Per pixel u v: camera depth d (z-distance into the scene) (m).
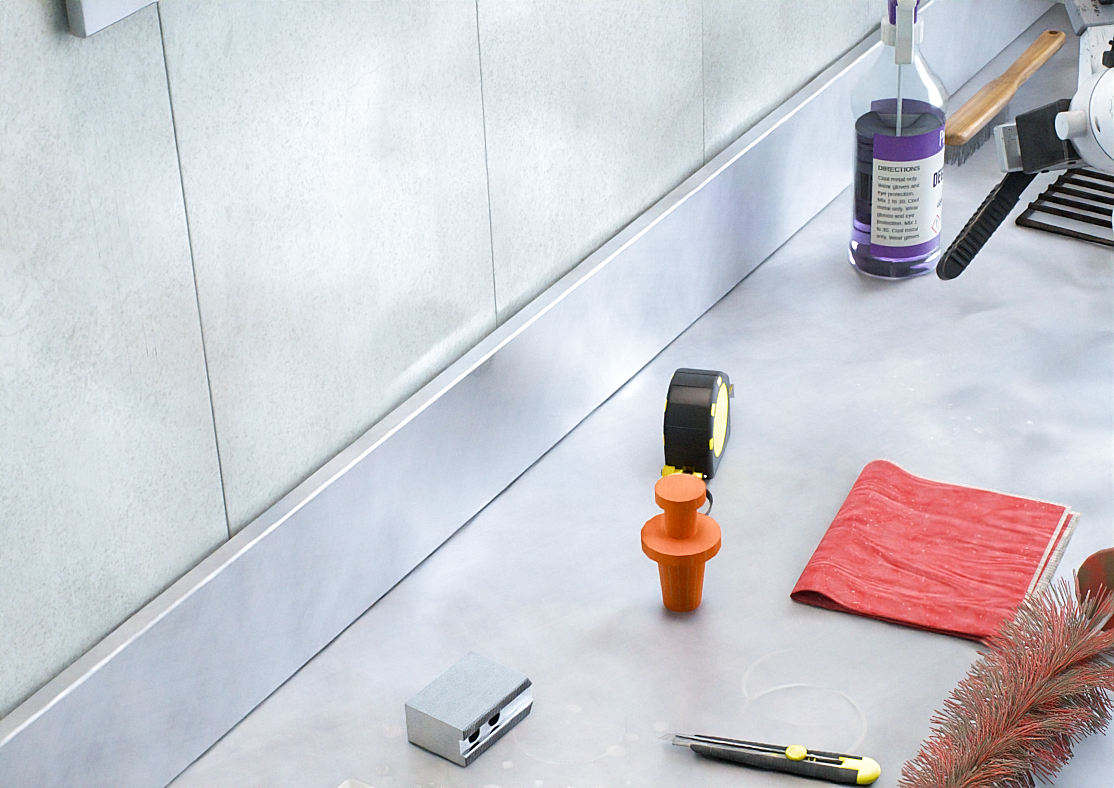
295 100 1.425
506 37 1.612
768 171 1.971
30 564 1.322
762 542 1.652
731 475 1.728
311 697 1.524
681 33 1.824
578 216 1.759
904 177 1.921
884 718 1.480
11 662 1.329
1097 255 1.995
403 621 1.591
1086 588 1.537
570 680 1.528
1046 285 1.954
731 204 1.926
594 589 1.613
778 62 1.984
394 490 1.592
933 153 1.920
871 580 1.596
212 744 1.482
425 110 1.548
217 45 1.349
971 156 2.171
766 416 1.796
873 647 1.543
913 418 1.784
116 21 1.249
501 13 1.599
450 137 1.582
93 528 1.362
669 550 1.550
